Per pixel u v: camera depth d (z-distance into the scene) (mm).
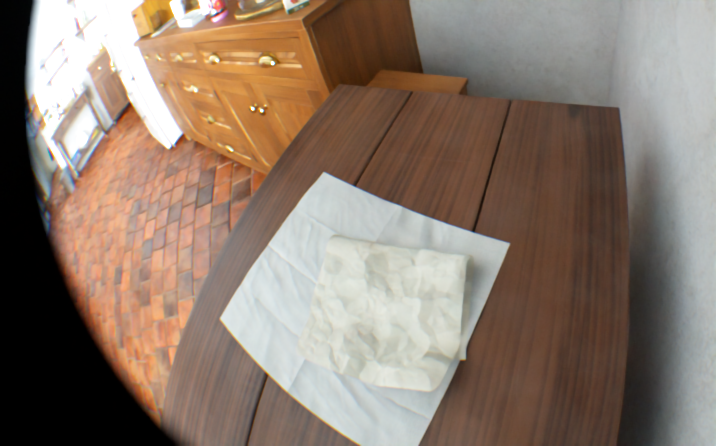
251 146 1080
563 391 178
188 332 138
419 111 478
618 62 1004
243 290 219
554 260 287
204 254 861
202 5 703
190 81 947
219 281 217
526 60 1197
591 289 258
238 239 273
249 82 804
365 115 473
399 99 503
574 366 197
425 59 1275
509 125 448
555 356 207
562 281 268
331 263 261
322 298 233
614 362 195
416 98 504
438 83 851
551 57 1170
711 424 110
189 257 812
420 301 238
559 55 1159
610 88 1154
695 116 352
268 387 135
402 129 447
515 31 1132
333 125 455
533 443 137
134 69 991
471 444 136
